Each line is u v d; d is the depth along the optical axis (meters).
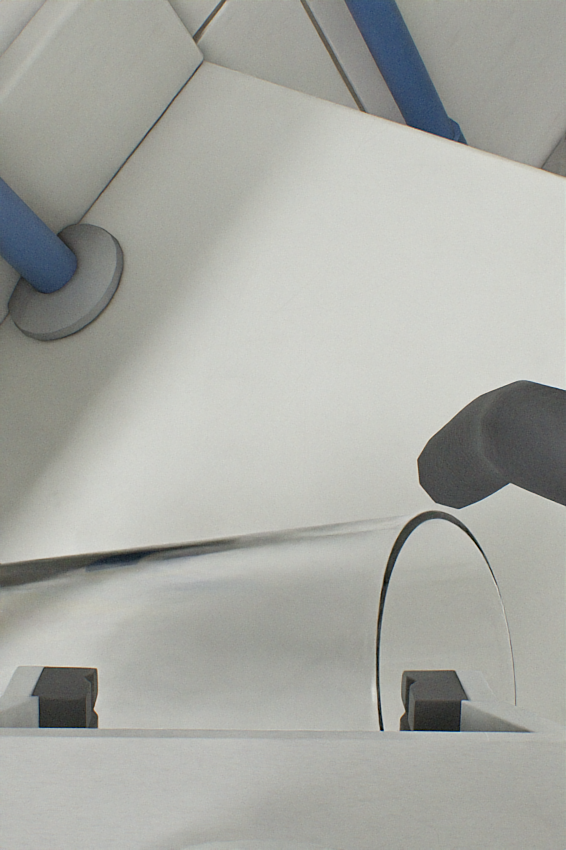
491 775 0.162
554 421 0.062
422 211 0.444
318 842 0.144
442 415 0.400
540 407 0.063
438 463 0.083
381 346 0.424
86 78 0.494
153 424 0.452
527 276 0.411
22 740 0.169
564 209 0.417
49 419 0.477
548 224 0.417
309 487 0.410
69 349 0.490
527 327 0.402
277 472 0.418
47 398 0.482
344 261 0.449
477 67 0.712
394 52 0.610
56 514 0.453
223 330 0.459
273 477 0.418
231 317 0.460
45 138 0.491
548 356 0.393
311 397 0.427
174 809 0.151
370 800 0.155
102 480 0.450
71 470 0.459
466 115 0.723
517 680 0.349
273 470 0.419
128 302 0.488
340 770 0.162
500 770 0.163
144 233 0.502
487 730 0.204
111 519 0.440
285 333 0.445
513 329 0.404
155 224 0.502
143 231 0.503
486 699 0.210
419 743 0.171
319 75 0.619
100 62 0.495
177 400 0.453
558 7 0.747
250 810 0.152
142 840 0.144
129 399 0.463
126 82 0.509
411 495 0.391
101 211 0.520
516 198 0.428
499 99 0.741
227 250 0.477
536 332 0.399
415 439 0.400
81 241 0.502
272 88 0.509
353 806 0.153
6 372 0.499
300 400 0.428
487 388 0.398
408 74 0.623
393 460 0.400
